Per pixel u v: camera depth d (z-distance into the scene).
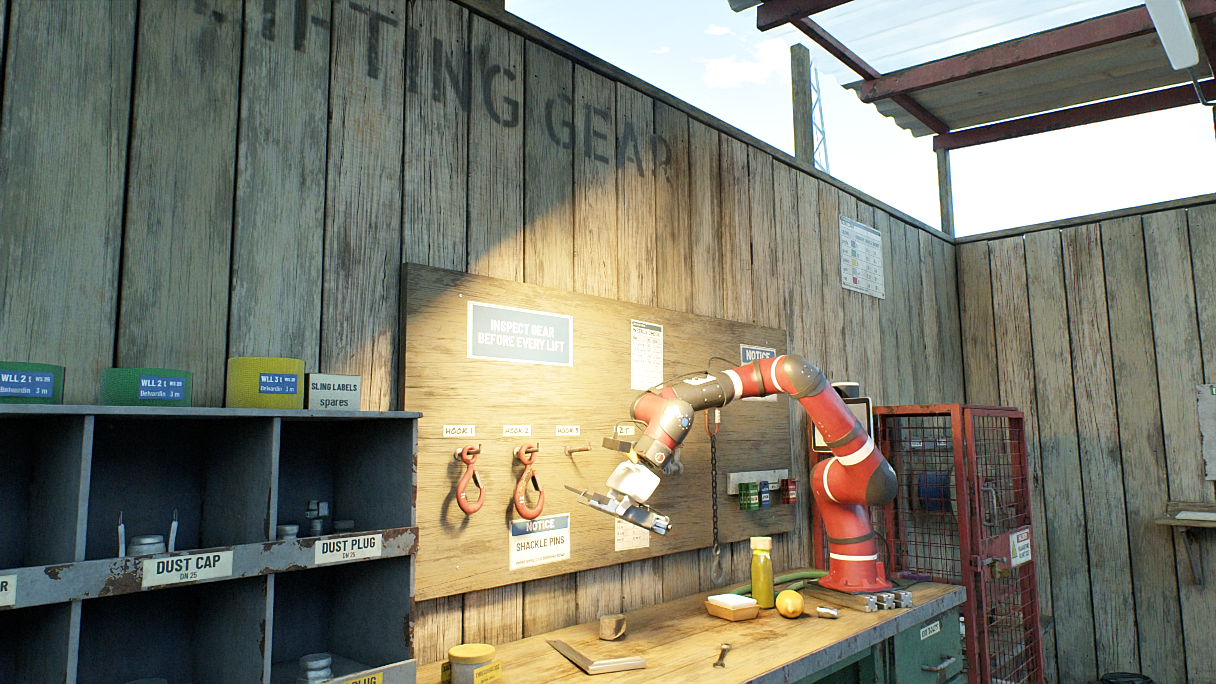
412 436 1.416
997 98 4.372
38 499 1.179
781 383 2.090
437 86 1.920
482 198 1.994
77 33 1.357
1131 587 3.906
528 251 2.095
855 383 2.377
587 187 2.292
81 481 1.035
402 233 1.814
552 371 2.072
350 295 1.696
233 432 1.333
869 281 3.684
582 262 2.247
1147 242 3.978
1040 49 3.484
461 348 1.860
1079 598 4.053
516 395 1.973
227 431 1.351
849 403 2.351
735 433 2.683
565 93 2.259
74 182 1.333
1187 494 3.782
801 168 3.295
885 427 3.561
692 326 2.555
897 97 4.247
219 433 1.374
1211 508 3.704
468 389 1.864
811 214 3.319
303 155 1.645
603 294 2.300
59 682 1.022
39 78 1.310
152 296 1.407
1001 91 4.238
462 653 1.557
